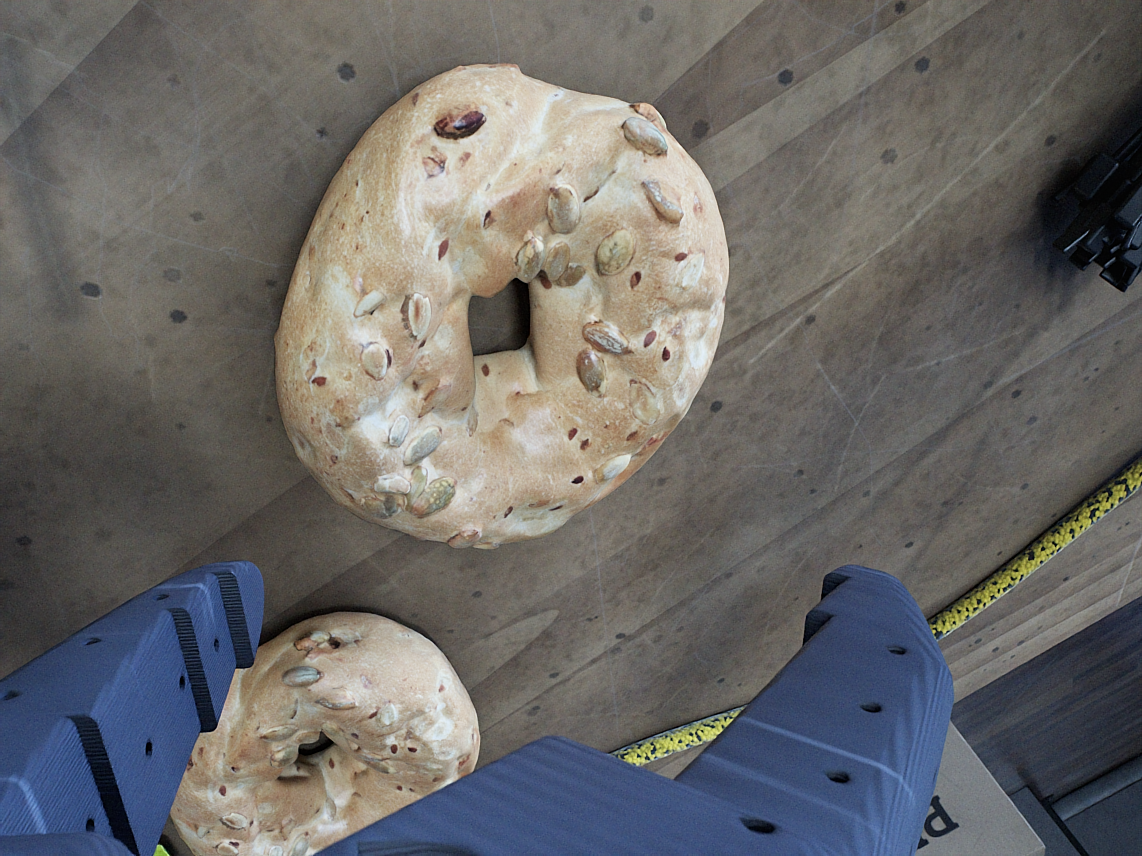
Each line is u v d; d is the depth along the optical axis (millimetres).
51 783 72
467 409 190
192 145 159
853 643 80
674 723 348
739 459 259
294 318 167
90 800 78
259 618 111
